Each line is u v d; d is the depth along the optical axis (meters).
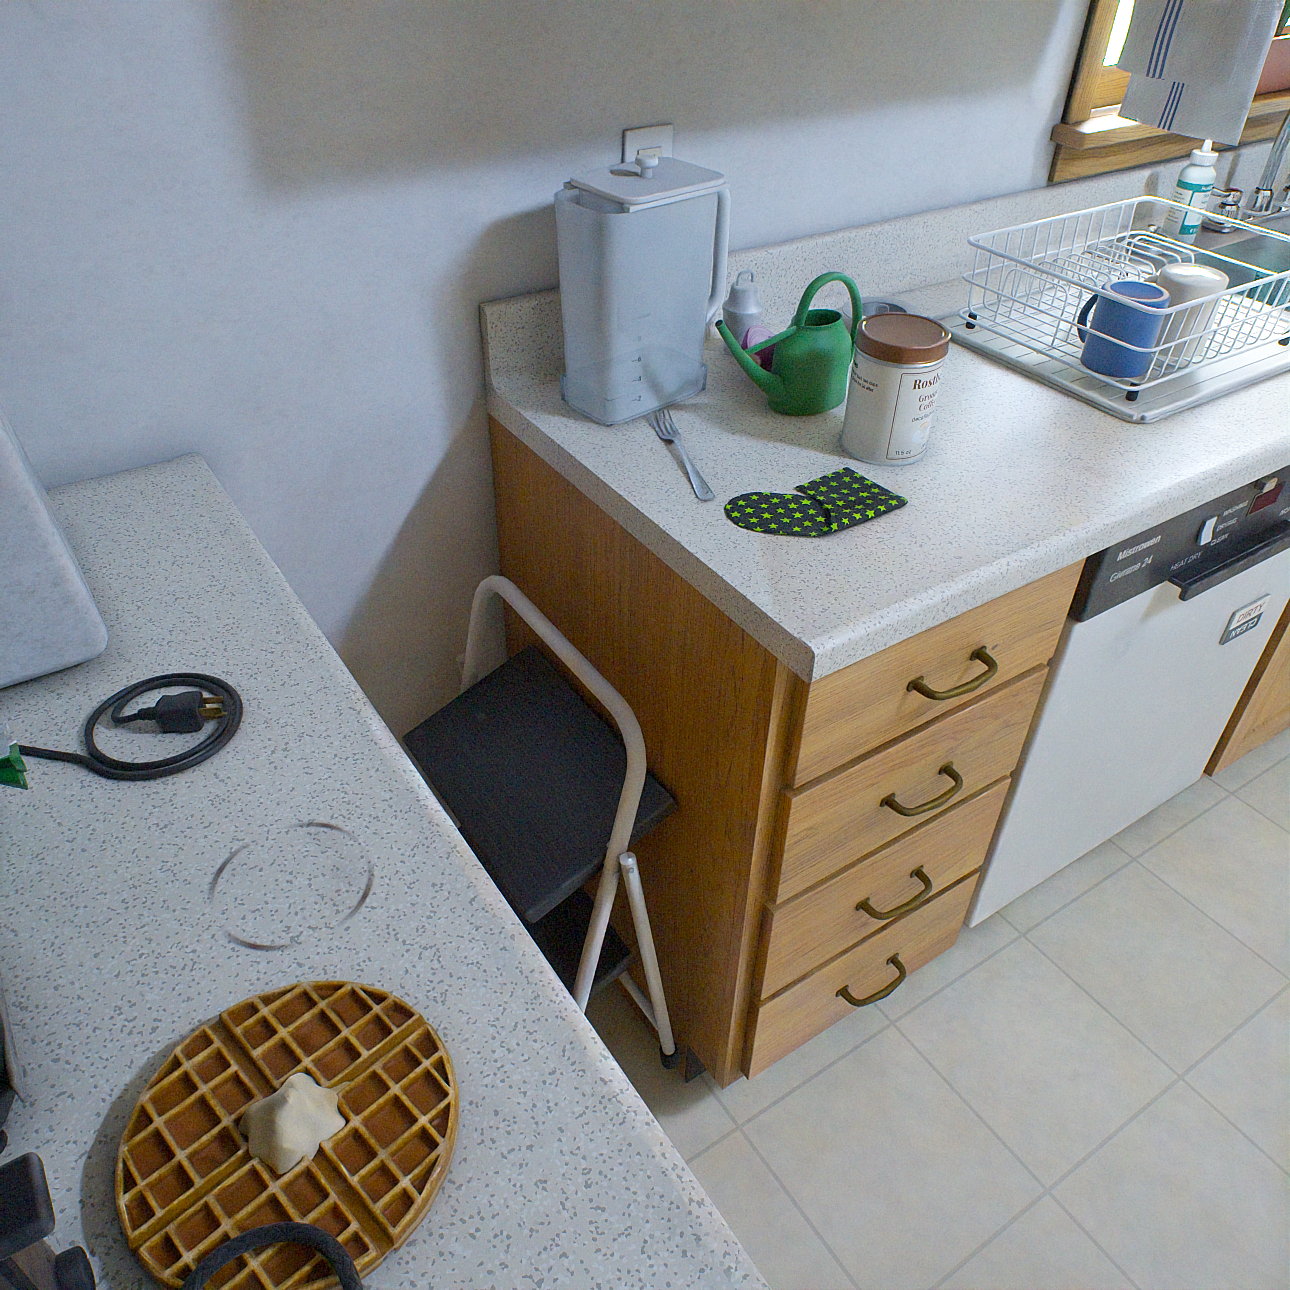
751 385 1.349
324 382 1.214
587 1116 0.594
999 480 1.173
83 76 0.937
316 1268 0.518
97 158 0.976
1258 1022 1.682
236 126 1.025
